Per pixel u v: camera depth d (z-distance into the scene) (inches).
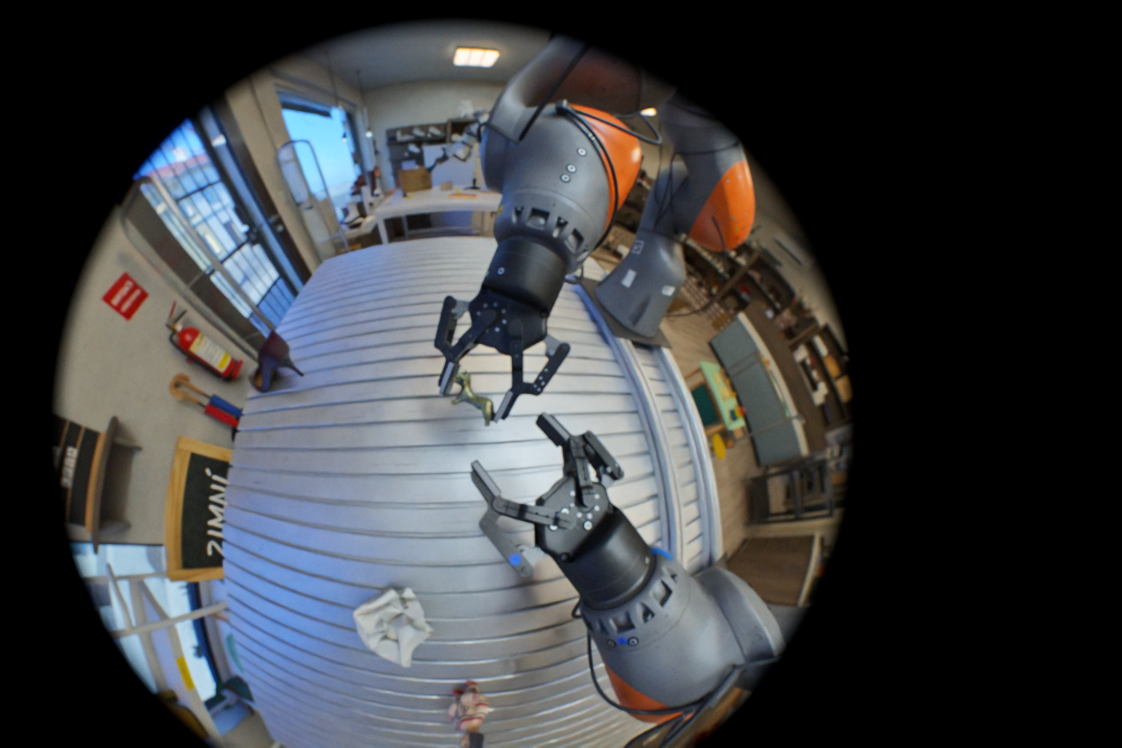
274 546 10.18
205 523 12.70
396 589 10.02
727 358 48.98
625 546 3.66
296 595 8.93
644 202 63.54
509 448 12.76
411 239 87.32
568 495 5.60
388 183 84.37
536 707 5.26
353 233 54.81
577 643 7.43
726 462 36.61
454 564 10.66
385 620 8.68
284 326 18.77
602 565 3.70
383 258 23.14
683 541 7.84
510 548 5.03
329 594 9.24
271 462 12.59
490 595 9.45
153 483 8.96
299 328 18.22
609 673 2.38
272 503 11.40
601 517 5.01
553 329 16.69
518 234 4.64
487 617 8.92
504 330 6.63
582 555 4.17
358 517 11.31
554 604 8.99
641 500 11.25
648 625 2.14
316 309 19.30
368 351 16.06
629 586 3.11
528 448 12.72
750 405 37.26
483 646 8.05
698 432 10.88
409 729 4.53
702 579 2.39
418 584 9.81
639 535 3.93
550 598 9.08
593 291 16.96
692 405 11.93
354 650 7.75
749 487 30.16
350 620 8.62
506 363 15.18
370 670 7.19
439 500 11.71
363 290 19.89
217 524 14.38
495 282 5.45
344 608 8.96
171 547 6.96
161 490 10.14
